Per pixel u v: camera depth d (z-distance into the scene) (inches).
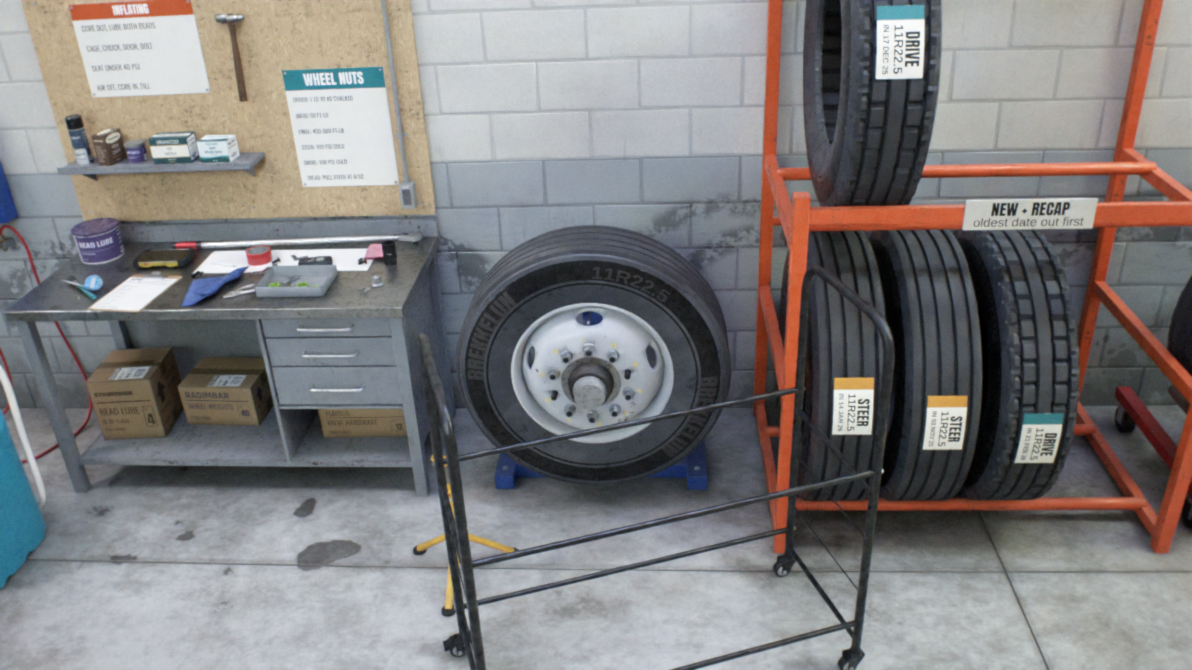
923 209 119.03
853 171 115.92
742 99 153.77
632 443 148.54
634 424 121.24
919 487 136.68
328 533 153.70
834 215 120.19
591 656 128.89
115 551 151.90
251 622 137.09
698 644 129.84
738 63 151.16
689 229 164.54
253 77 156.45
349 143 160.45
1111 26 144.59
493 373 144.12
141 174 165.60
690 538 148.76
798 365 124.52
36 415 188.95
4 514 145.59
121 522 158.30
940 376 128.26
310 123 159.30
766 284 164.90
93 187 167.33
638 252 136.32
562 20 149.99
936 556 142.45
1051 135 152.84
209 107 159.28
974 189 157.80
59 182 168.33
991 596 134.72
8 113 163.01
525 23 150.57
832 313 130.37
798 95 152.80
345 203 165.56
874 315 104.37
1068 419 127.97
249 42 153.85
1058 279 130.42
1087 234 159.99
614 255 134.94
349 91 156.38
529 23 150.53
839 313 130.29
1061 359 126.73
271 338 149.84
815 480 136.28
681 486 160.20
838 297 131.28
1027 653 125.37
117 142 160.64
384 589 141.94
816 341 130.40
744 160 158.25
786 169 145.47
